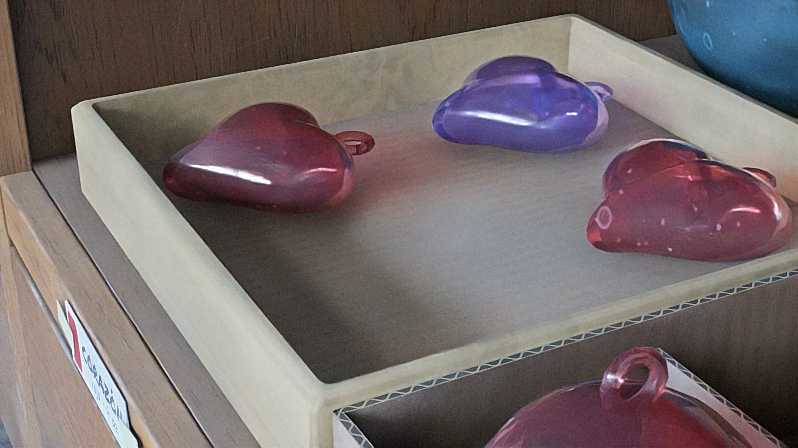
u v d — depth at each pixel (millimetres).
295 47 754
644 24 871
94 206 648
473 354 441
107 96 712
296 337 513
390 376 428
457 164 659
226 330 482
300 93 696
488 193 628
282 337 450
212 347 505
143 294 576
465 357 440
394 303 536
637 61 713
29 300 680
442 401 383
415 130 699
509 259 568
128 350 535
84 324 556
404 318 525
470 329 518
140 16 701
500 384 392
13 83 671
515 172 650
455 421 389
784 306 441
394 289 546
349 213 610
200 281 500
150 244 560
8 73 668
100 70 703
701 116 674
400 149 677
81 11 685
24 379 771
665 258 569
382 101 723
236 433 484
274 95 689
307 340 511
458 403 387
